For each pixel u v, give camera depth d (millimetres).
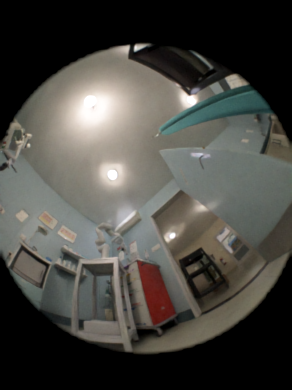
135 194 2538
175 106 1656
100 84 993
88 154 1796
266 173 218
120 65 738
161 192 2546
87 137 1611
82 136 1562
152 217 2208
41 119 873
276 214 203
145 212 2456
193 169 1013
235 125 1807
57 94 698
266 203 278
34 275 341
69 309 439
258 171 269
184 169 1233
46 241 995
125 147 1953
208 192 1013
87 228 2194
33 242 737
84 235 1945
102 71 749
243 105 173
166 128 1229
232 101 212
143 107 1571
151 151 2130
